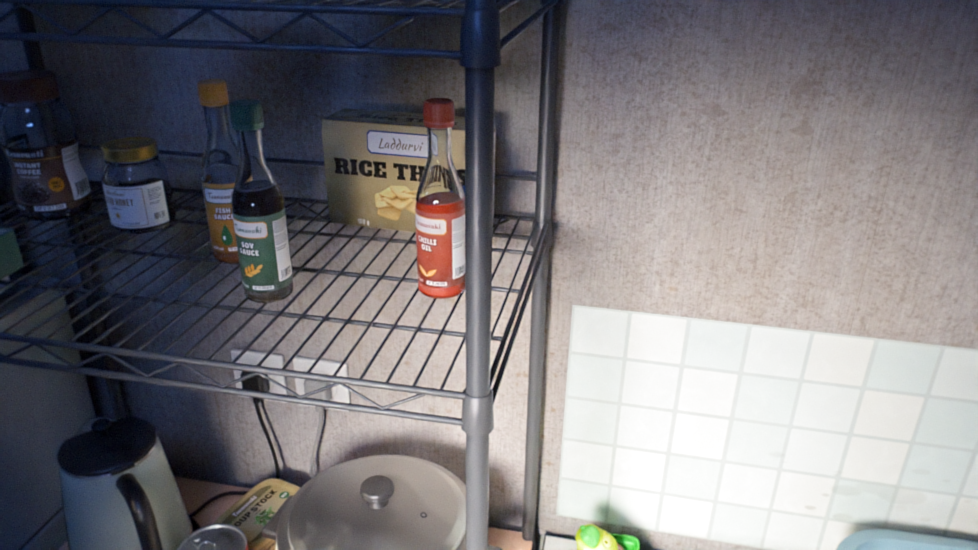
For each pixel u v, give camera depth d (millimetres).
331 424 1154
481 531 630
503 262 975
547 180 876
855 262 879
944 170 816
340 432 1157
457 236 691
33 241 847
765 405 982
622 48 833
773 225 881
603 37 832
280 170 987
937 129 801
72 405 1145
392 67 897
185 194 981
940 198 829
